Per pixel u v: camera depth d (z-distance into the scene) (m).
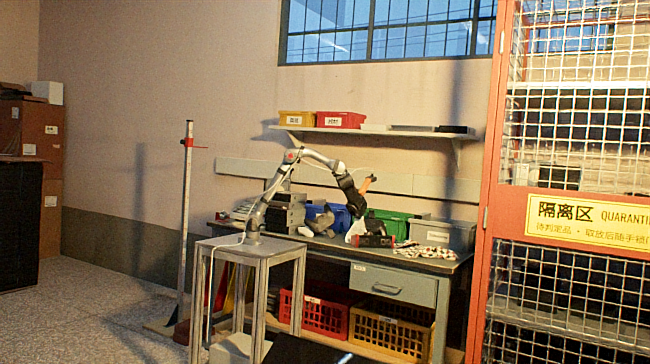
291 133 2.916
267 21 3.170
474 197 2.440
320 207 2.633
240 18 3.291
